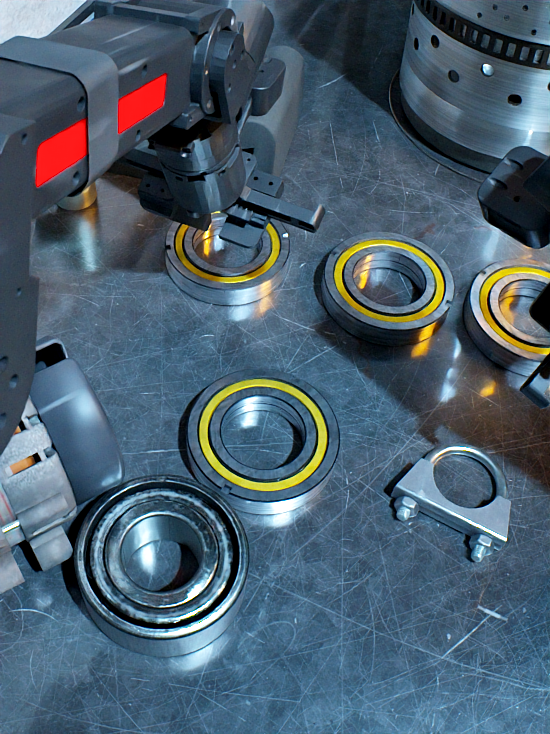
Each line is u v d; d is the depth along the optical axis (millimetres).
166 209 596
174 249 687
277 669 447
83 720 436
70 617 485
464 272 661
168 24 389
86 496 485
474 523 483
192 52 400
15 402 259
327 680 438
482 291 619
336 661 446
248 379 584
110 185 788
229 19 422
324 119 833
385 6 992
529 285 625
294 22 980
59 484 458
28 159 225
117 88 307
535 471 520
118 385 615
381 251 661
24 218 232
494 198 433
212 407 569
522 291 631
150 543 518
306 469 525
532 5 604
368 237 674
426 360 601
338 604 473
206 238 722
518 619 446
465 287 649
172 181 534
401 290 655
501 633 442
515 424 550
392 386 588
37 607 492
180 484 504
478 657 433
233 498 519
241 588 448
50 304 682
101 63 298
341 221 721
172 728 428
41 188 275
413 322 603
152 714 435
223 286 651
